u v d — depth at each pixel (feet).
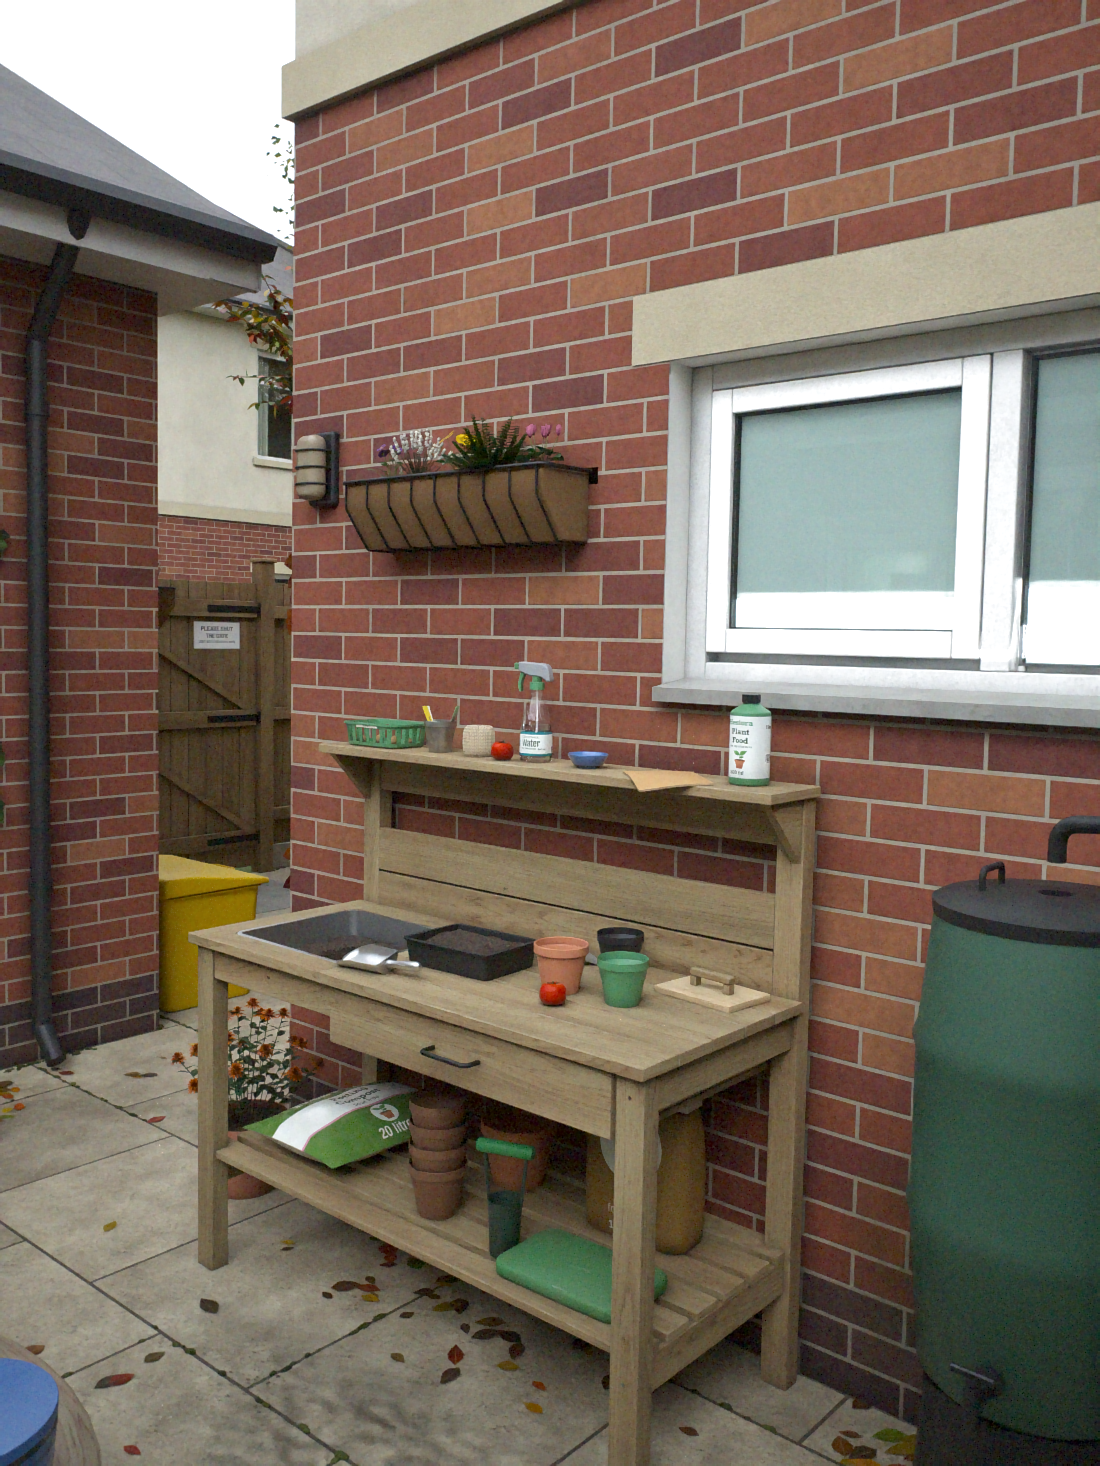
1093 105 6.865
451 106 10.073
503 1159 8.930
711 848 8.700
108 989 14.787
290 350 18.736
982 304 7.300
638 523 9.007
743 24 8.284
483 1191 8.963
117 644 14.616
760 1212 8.551
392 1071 10.995
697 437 8.974
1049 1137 5.825
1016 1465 6.071
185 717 23.889
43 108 16.082
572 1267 7.722
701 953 8.508
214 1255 9.614
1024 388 7.497
